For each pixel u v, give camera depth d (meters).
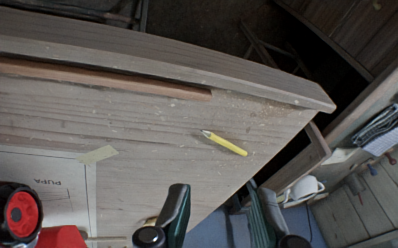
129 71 0.157
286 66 1.351
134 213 0.381
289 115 0.235
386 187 0.894
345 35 0.587
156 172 0.277
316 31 0.694
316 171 0.815
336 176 0.939
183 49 0.167
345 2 0.585
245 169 0.317
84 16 0.899
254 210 0.118
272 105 0.217
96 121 0.190
